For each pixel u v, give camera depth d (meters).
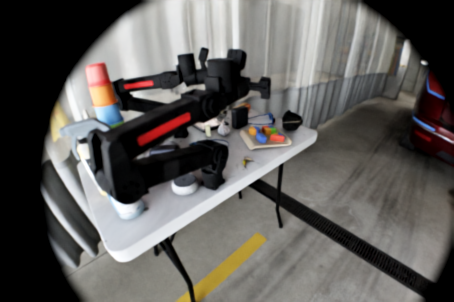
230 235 1.282
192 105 0.368
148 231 0.429
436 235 1.274
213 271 1.079
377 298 0.948
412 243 1.232
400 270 1.075
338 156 2.175
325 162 2.060
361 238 1.280
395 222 1.393
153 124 0.308
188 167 0.421
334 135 2.645
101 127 0.329
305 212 1.485
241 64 0.454
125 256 0.397
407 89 6.617
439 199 1.612
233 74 0.475
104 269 1.029
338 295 0.976
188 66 0.635
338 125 2.966
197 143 0.492
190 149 0.444
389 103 4.500
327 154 2.203
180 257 1.138
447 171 2.031
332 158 2.134
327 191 1.674
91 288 0.922
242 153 0.726
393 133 2.856
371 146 2.427
